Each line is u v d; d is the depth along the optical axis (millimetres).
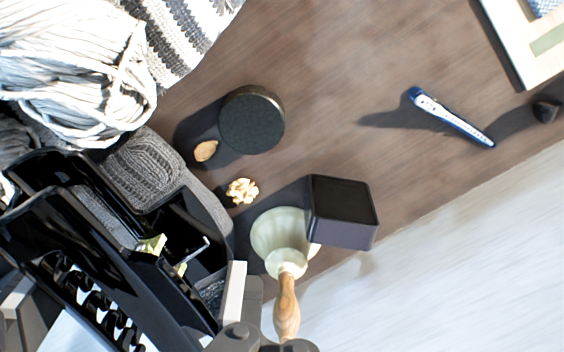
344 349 561
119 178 491
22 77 286
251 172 536
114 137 341
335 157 527
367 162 529
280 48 470
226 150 523
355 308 599
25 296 164
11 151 357
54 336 1141
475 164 530
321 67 479
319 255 591
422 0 448
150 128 495
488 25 459
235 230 574
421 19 456
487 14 450
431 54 472
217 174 538
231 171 536
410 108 499
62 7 283
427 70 480
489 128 509
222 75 484
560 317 433
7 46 284
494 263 520
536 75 476
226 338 151
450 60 475
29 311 165
